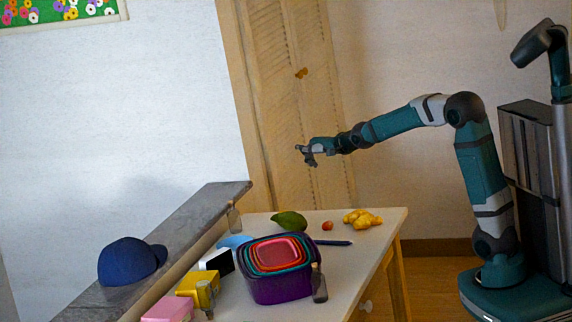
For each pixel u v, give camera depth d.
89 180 3.415
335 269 2.528
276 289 2.360
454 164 4.115
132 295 2.445
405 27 3.979
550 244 2.334
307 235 2.573
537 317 2.232
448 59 3.966
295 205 3.547
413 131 4.124
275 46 3.447
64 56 3.271
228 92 3.113
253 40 3.253
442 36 3.941
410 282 4.075
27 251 3.622
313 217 2.925
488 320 2.310
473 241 2.373
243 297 2.459
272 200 3.369
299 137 3.631
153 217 3.379
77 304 2.449
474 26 3.884
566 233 2.231
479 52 3.913
